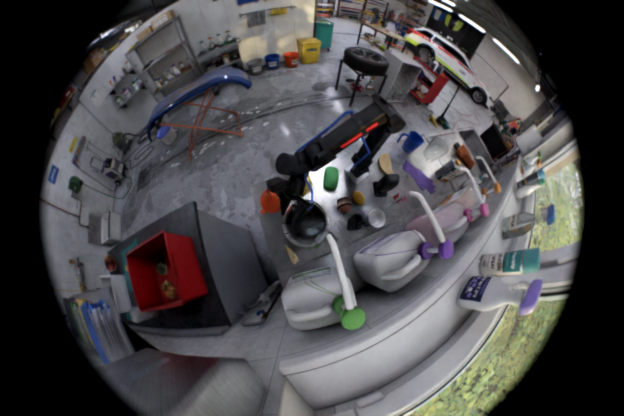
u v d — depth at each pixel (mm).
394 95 2043
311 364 207
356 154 602
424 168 792
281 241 653
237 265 948
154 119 972
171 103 980
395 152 807
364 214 699
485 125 2638
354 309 237
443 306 239
